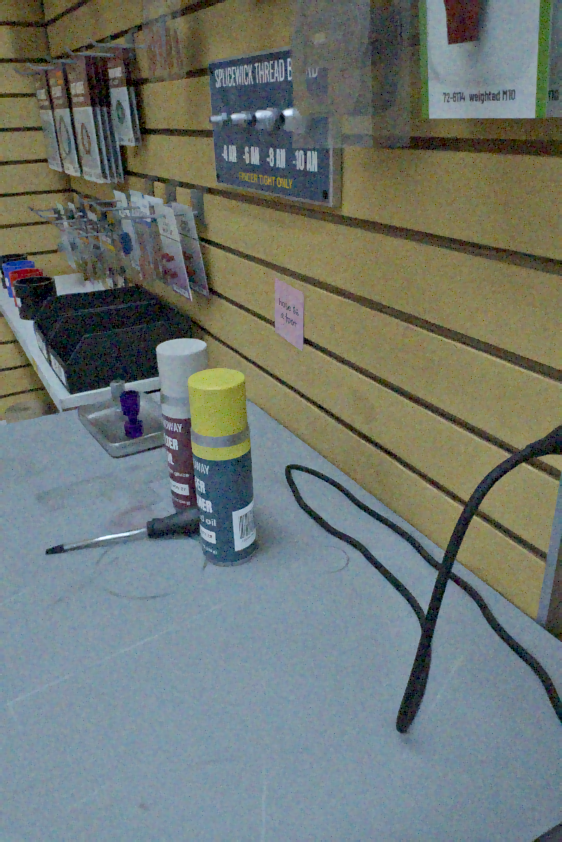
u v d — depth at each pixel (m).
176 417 0.672
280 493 0.758
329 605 0.586
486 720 0.472
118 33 1.190
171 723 0.478
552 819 0.406
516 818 0.407
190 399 0.581
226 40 0.823
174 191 1.102
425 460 0.655
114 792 0.431
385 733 0.465
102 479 0.800
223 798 0.425
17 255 1.736
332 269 0.727
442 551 0.651
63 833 0.407
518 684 0.500
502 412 0.547
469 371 0.571
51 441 0.897
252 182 0.820
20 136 1.689
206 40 0.872
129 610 0.588
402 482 0.700
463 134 0.516
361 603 0.587
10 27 1.597
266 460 0.830
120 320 1.182
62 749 0.461
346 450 0.790
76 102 1.307
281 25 0.707
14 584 0.625
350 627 0.560
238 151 0.834
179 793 0.429
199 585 0.616
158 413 0.947
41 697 0.503
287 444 0.868
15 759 0.455
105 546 0.676
